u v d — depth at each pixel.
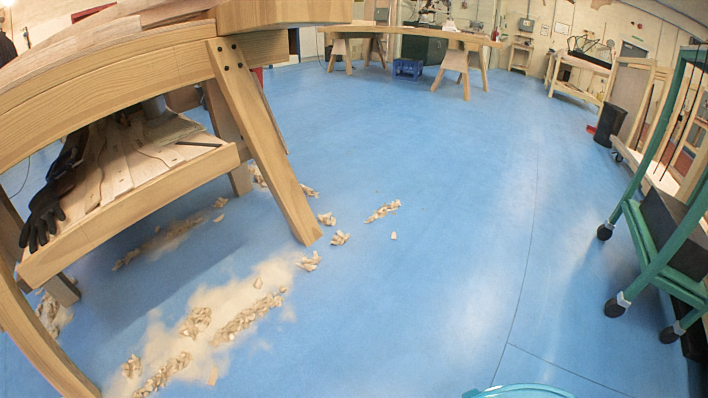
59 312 0.408
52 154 1.526
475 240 0.750
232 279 0.626
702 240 0.238
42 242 0.227
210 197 0.931
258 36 0.534
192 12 0.418
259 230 0.789
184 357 0.425
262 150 0.581
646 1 2.435
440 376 0.423
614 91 1.839
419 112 1.814
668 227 0.335
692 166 0.427
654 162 1.109
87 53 0.252
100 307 0.473
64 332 0.368
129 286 0.555
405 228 0.803
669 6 1.931
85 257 0.607
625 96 1.536
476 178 1.058
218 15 0.421
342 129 1.491
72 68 0.240
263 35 0.544
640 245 0.409
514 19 5.489
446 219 0.836
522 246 0.715
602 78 4.508
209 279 0.618
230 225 0.803
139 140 0.565
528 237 0.747
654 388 0.218
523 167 1.161
